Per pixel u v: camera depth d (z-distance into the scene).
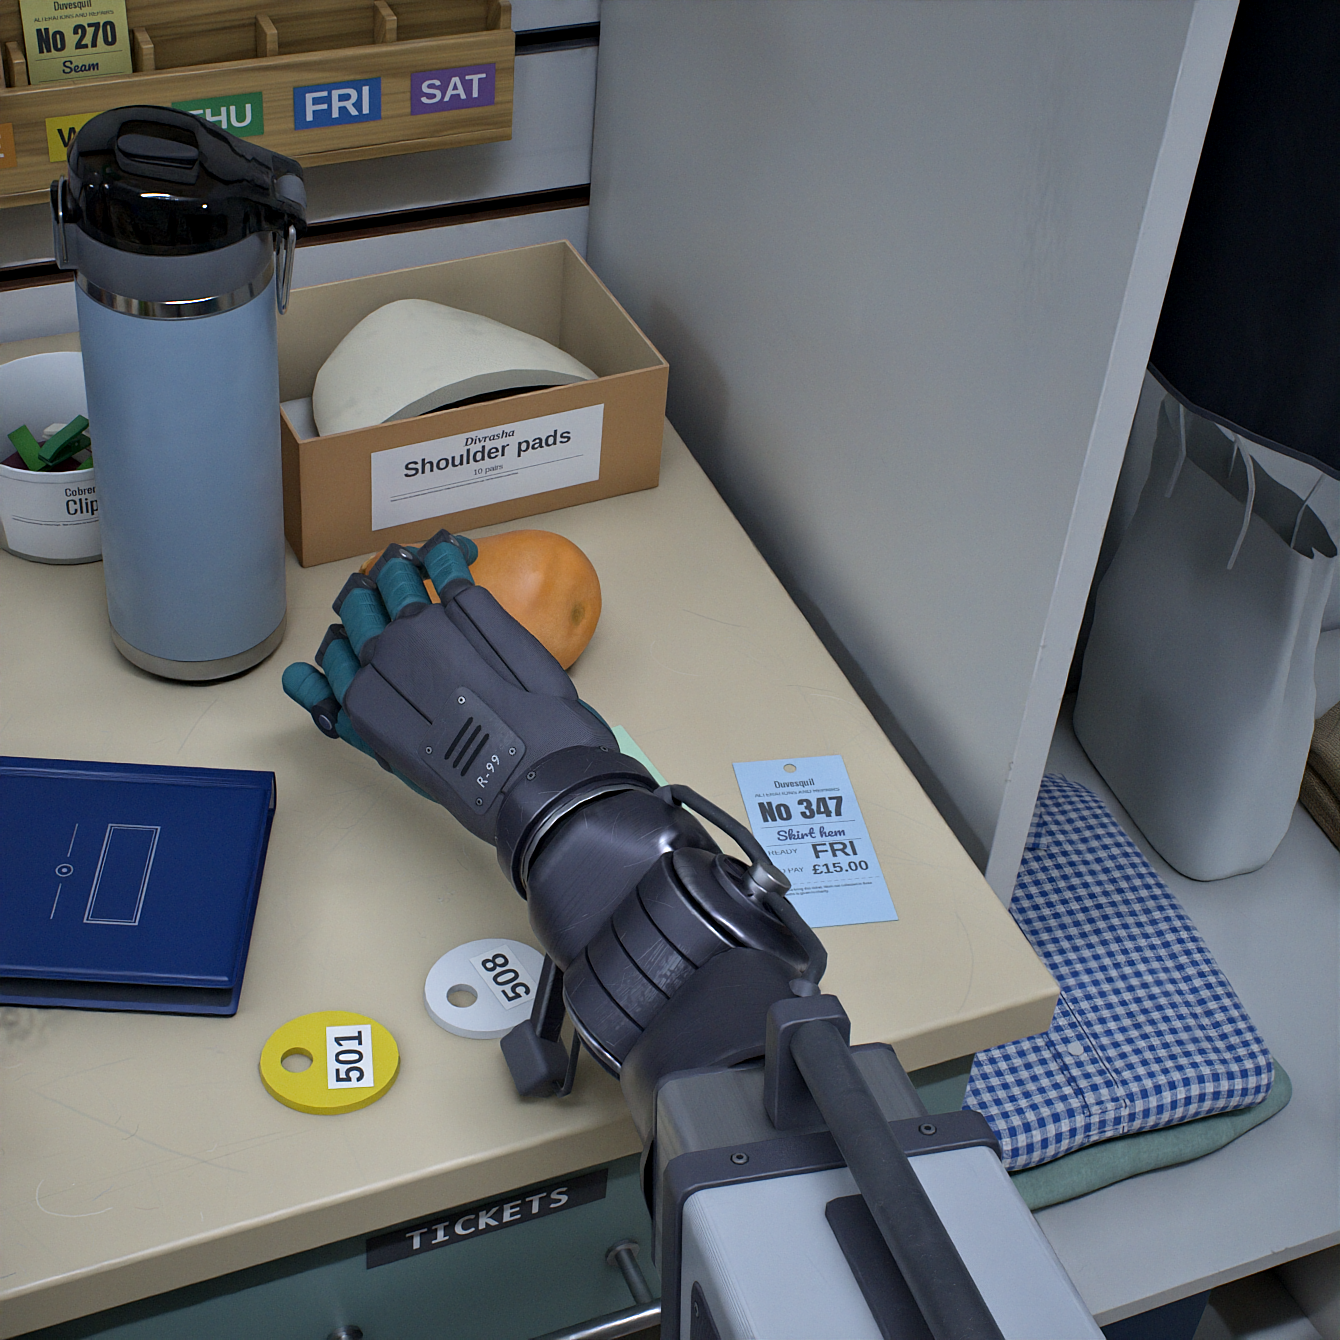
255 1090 0.879
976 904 0.979
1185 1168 1.465
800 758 1.038
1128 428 0.881
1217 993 1.474
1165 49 0.782
